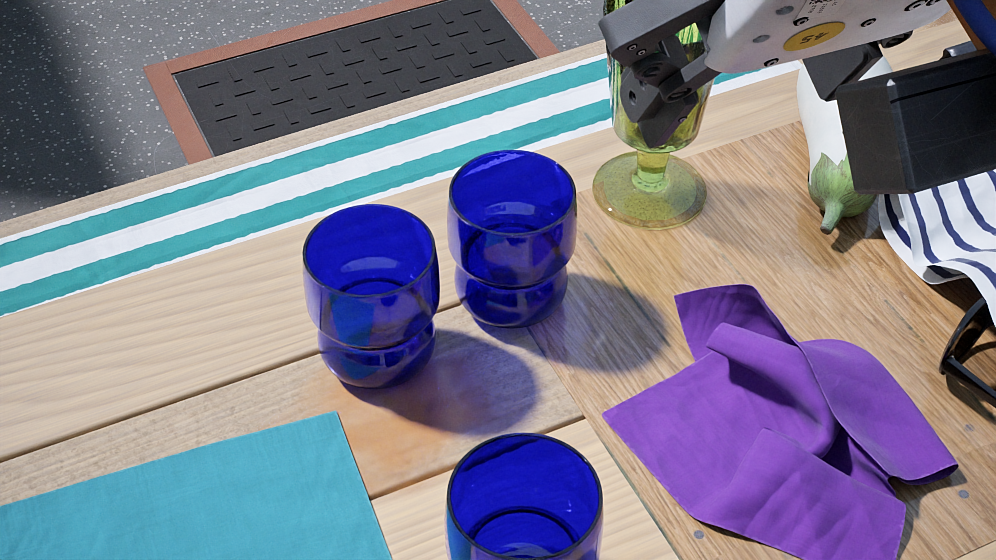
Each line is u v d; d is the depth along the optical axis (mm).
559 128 1546
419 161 1508
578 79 1610
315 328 935
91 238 1421
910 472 837
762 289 961
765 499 818
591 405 888
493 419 881
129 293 957
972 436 872
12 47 2431
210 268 974
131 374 905
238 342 925
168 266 975
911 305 951
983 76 353
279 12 2507
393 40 2446
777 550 812
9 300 1359
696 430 872
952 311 947
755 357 860
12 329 933
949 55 1142
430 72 2382
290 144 1528
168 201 1461
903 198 970
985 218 994
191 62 2397
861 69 520
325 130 1545
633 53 449
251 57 2410
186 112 2301
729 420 878
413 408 887
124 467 853
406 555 810
